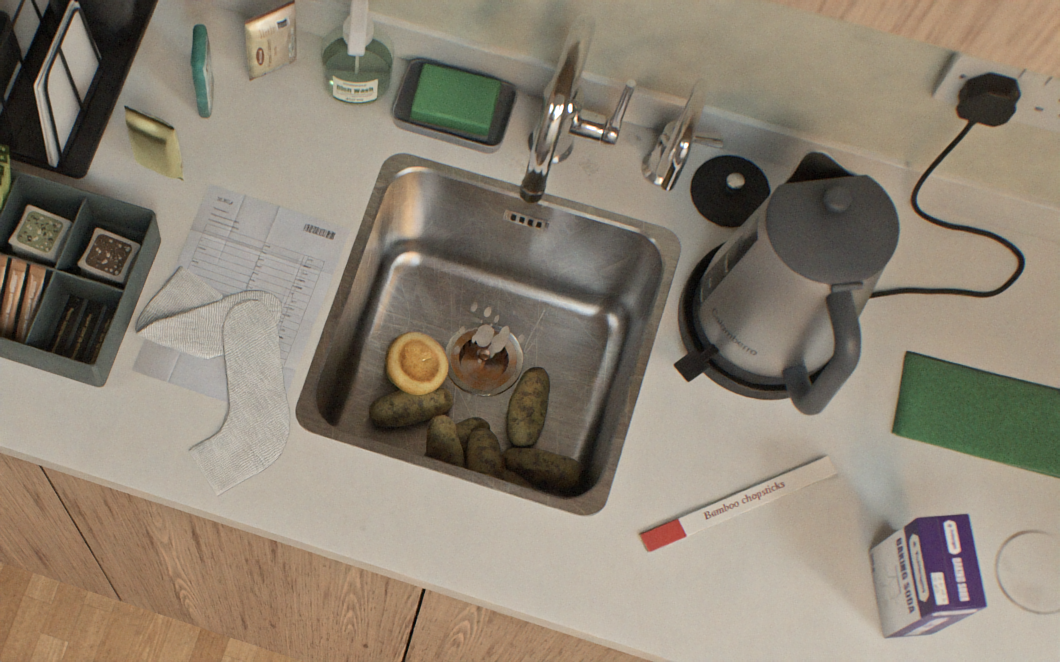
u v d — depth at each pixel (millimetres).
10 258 1554
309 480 1538
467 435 1711
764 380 1526
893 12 902
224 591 1960
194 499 1535
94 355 1570
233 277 1599
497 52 1596
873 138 1533
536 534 1517
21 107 1656
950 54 1379
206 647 2391
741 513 1512
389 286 1795
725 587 1498
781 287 1378
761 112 1554
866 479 1524
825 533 1510
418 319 1786
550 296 1784
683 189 1615
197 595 2047
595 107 1629
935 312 1570
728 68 1504
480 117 1600
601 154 1628
